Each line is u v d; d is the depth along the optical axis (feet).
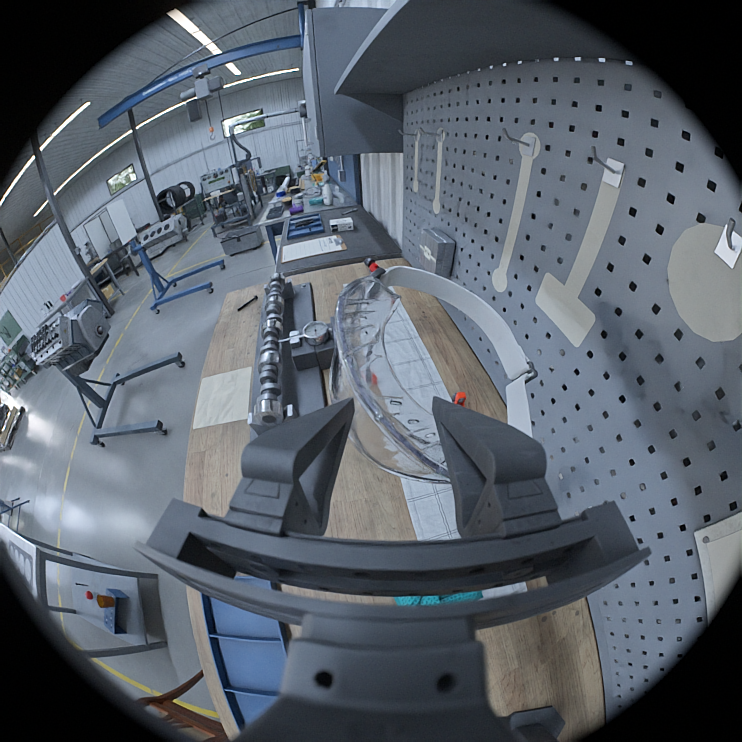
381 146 2.030
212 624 0.798
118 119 5.729
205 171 19.818
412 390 1.798
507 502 0.197
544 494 0.195
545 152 0.651
